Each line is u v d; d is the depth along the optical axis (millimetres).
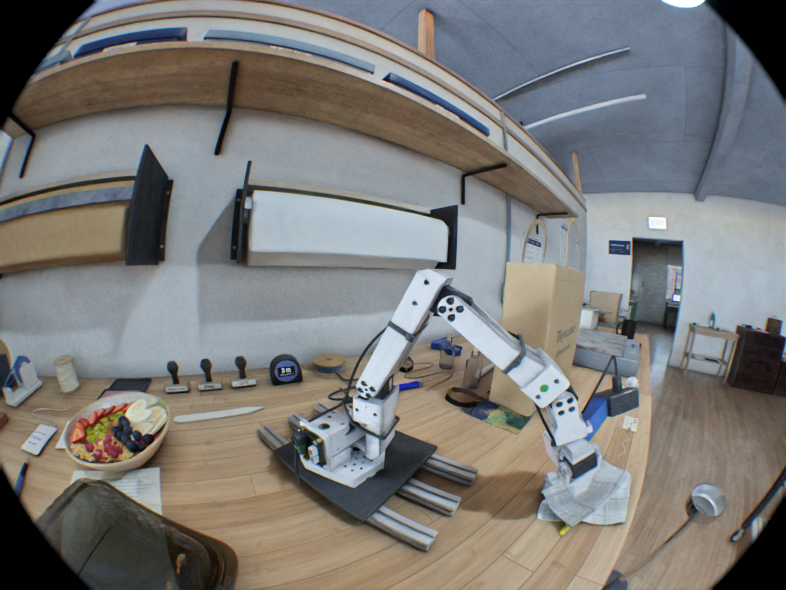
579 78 990
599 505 147
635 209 2650
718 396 1067
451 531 173
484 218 1028
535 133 2004
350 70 346
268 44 247
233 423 323
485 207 1026
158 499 120
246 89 335
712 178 1036
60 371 155
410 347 252
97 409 156
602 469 203
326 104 454
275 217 412
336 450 226
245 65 258
